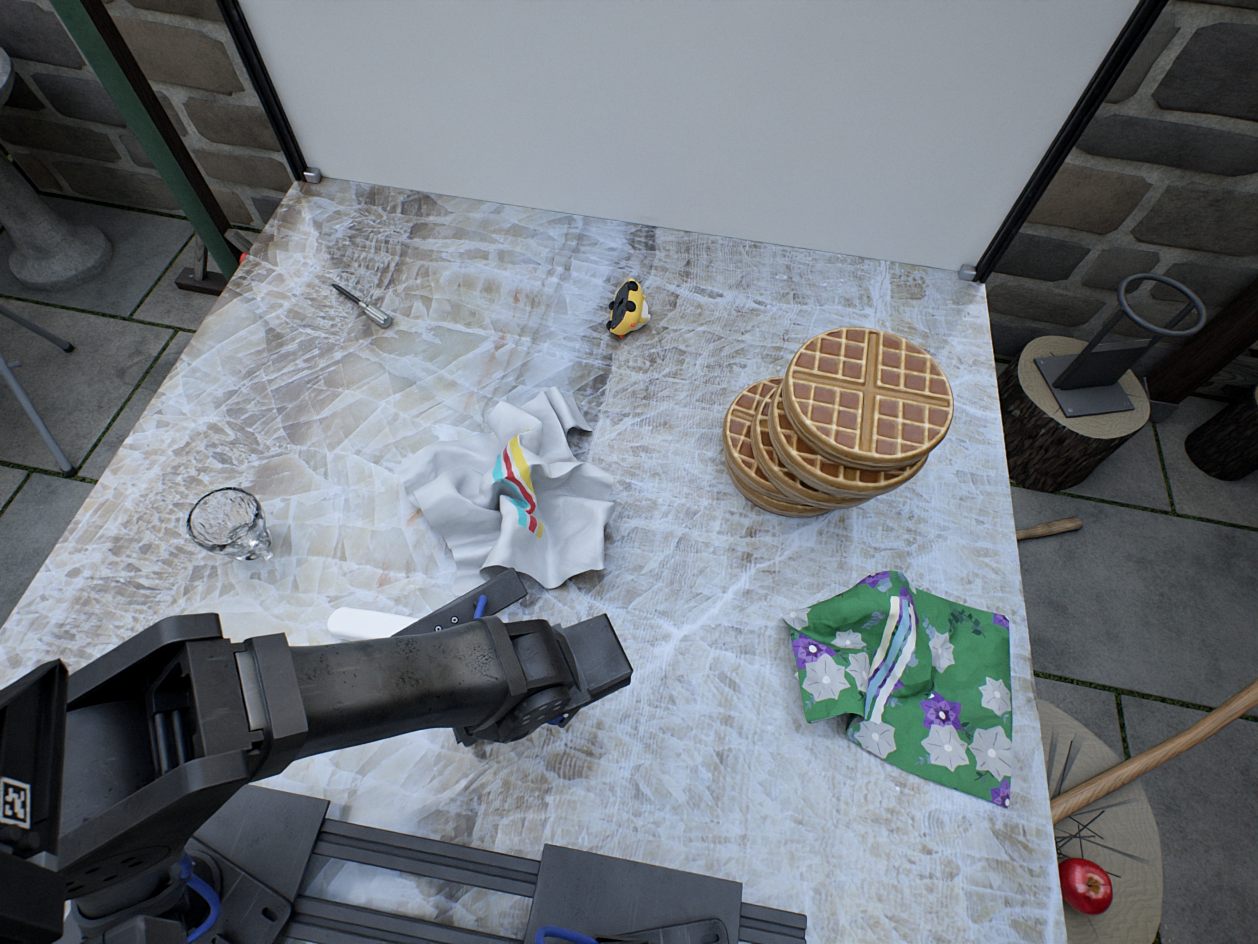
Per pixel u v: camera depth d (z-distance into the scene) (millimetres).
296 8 935
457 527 821
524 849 679
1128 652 1726
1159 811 1543
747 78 911
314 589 805
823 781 721
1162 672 1704
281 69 1016
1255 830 1532
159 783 304
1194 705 1670
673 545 851
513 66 952
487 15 900
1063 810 1162
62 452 1837
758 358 1007
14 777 239
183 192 1543
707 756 729
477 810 695
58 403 1979
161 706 353
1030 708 767
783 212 1077
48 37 1882
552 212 1150
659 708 752
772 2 830
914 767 727
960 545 866
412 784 705
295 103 1061
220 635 347
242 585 804
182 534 834
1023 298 1974
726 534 861
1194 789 1570
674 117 974
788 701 761
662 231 1137
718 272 1094
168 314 2162
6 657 754
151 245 2310
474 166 1102
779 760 730
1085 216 1728
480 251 1097
